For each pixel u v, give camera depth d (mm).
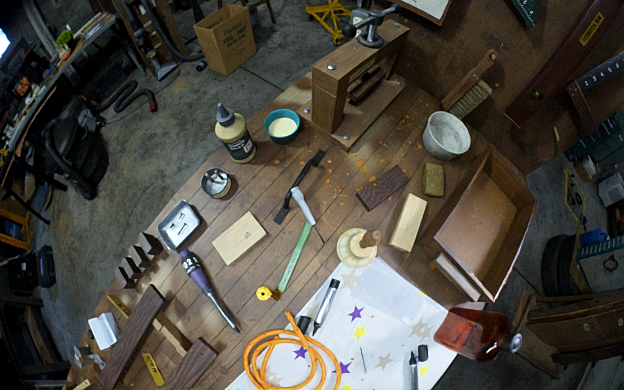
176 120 1563
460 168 530
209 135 1522
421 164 525
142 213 1276
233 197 468
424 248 433
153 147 1465
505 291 1222
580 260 869
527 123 430
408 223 451
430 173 489
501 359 1019
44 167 1293
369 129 550
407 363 360
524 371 941
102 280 1049
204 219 446
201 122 1562
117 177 1352
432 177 485
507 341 202
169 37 1538
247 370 332
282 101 567
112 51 2017
